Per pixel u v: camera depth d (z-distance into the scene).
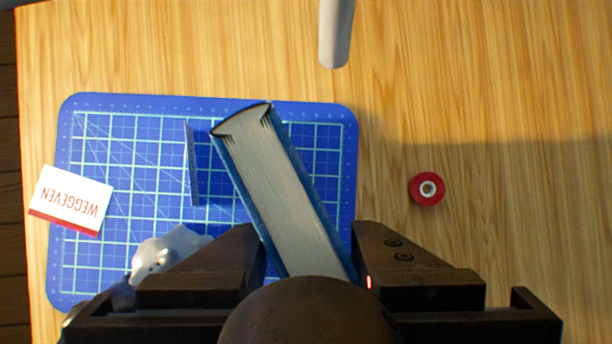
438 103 0.404
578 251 0.396
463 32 0.407
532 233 0.397
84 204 0.398
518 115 0.402
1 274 1.160
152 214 0.399
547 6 0.407
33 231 0.403
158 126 0.402
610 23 0.405
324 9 0.061
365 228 0.200
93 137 0.403
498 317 0.120
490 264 0.396
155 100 0.404
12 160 1.174
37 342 0.398
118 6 0.412
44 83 0.409
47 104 0.408
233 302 0.131
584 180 0.399
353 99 0.405
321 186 0.398
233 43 0.409
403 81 0.405
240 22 0.410
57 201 0.399
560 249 0.396
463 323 0.120
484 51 0.406
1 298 1.157
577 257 0.395
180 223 0.398
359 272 0.180
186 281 0.135
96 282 0.396
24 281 1.158
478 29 0.407
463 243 0.397
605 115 0.401
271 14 0.410
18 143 1.176
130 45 0.410
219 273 0.141
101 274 0.397
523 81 0.404
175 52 0.409
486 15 0.407
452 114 0.403
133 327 0.121
